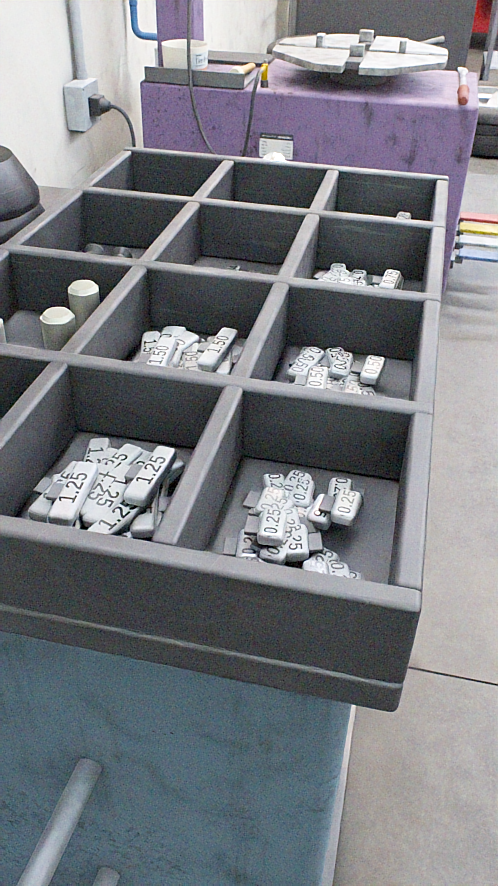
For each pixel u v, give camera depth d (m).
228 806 0.463
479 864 1.072
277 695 0.389
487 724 1.249
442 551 1.567
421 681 1.313
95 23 2.287
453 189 2.239
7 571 0.347
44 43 2.012
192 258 0.671
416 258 0.653
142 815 0.494
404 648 0.318
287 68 2.449
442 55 2.278
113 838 0.522
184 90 2.246
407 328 0.540
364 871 1.061
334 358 0.525
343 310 0.543
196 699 0.406
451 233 2.314
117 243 0.708
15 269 0.583
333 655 0.330
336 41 2.395
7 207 0.646
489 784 1.167
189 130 2.310
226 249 0.687
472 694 1.294
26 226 0.615
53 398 0.435
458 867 1.068
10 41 1.852
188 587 0.325
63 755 0.472
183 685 0.402
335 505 0.391
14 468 0.401
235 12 3.782
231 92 2.220
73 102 2.167
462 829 1.111
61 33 2.093
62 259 0.569
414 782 1.166
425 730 1.238
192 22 2.302
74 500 0.389
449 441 1.872
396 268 0.662
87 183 0.701
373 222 0.644
